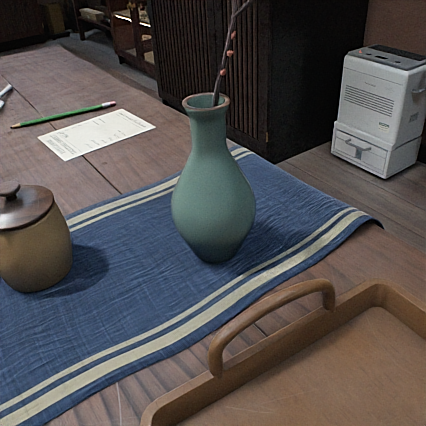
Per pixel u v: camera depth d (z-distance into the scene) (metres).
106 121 0.683
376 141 1.778
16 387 0.305
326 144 2.161
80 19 3.985
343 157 1.967
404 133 1.738
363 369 0.299
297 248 0.414
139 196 0.500
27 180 0.546
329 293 0.309
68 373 0.313
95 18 3.772
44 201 0.360
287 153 2.033
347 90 1.812
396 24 1.822
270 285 0.376
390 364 0.301
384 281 0.339
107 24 3.569
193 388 0.272
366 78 1.712
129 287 0.383
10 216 0.342
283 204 0.475
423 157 1.957
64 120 0.698
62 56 1.016
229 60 1.918
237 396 0.288
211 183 0.349
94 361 0.321
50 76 0.894
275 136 1.930
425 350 0.308
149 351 0.326
